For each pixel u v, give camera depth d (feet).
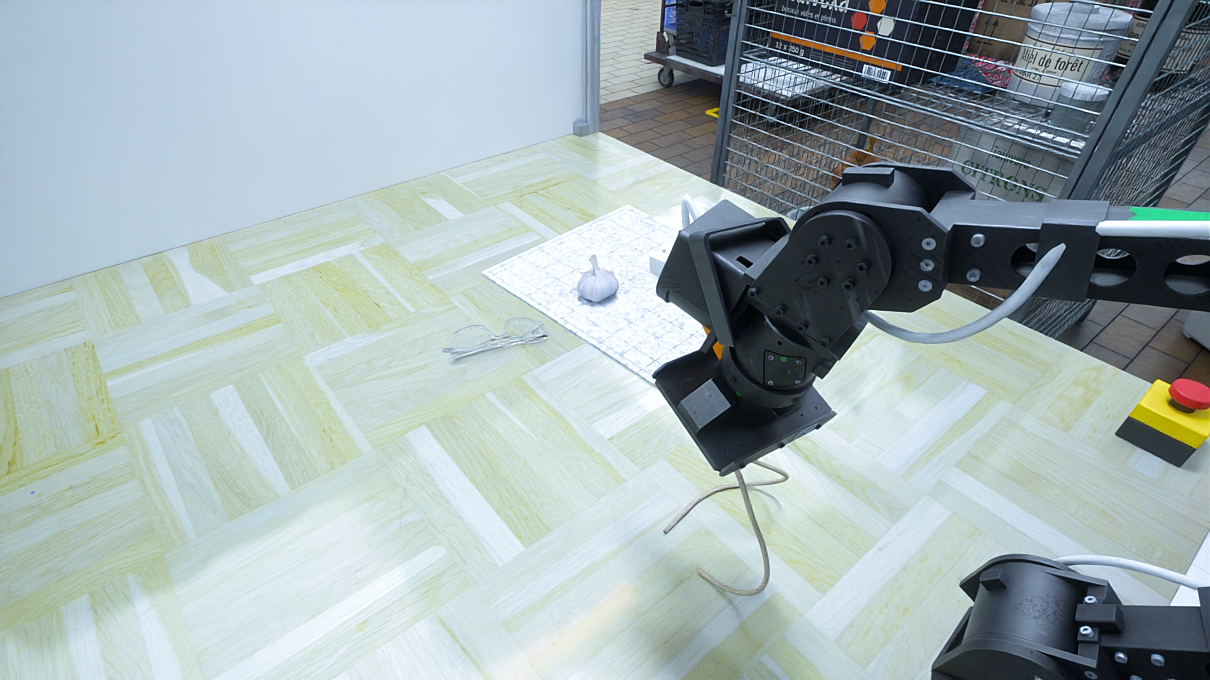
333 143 3.805
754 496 2.258
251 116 3.452
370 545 2.086
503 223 3.802
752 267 1.215
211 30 3.149
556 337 2.953
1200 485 2.319
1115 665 1.207
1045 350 2.919
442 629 1.870
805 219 1.072
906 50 4.996
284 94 3.502
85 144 3.056
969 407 2.622
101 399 2.600
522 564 2.038
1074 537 2.140
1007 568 1.415
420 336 2.947
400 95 3.920
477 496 2.244
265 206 3.735
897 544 2.111
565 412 2.573
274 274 3.340
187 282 3.273
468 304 3.150
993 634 1.291
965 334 1.081
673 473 2.334
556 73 4.567
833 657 1.819
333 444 2.425
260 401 2.602
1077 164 4.179
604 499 2.240
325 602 1.931
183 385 2.671
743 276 1.206
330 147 3.805
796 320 1.161
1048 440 2.484
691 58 12.790
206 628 1.864
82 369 2.742
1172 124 4.903
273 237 3.641
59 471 2.309
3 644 1.821
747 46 13.535
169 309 3.088
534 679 1.762
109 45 2.932
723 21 12.718
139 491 2.244
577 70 4.671
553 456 2.391
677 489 2.278
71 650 1.810
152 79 3.096
